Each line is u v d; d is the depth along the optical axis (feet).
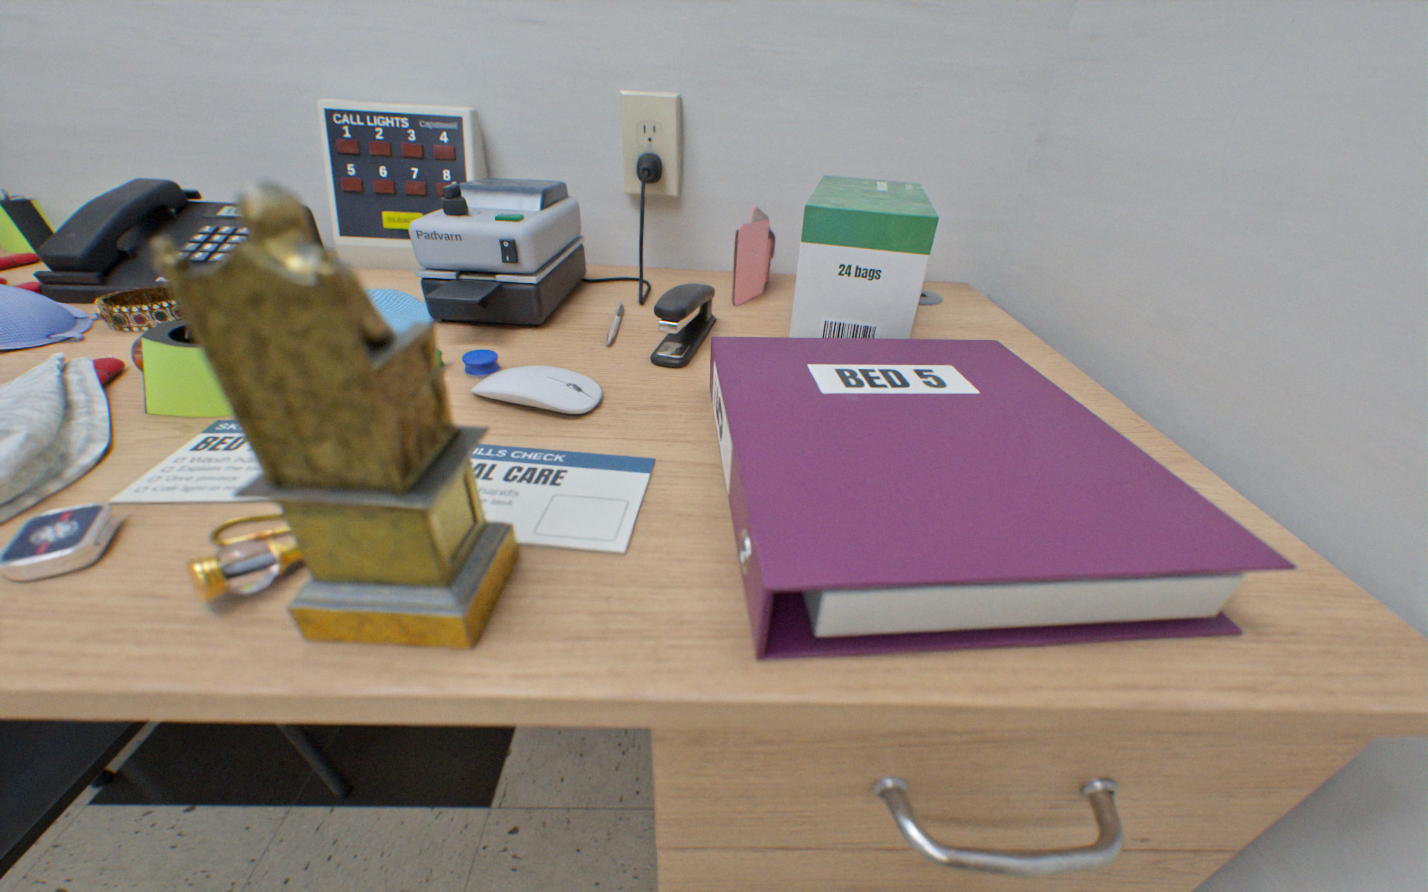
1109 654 0.935
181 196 2.294
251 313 0.615
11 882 2.566
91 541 0.976
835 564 0.843
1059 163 2.341
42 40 2.275
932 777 1.090
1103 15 2.104
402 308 2.055
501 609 0.946
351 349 0.628
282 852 2.719
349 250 2.460
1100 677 0.896
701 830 1.193
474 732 3.265
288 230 0.611
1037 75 2.398
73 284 1.946
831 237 1.590
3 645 0.840
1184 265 1.706
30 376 1.430
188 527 1.070
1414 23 1.162
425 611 0.836
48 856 2.656
